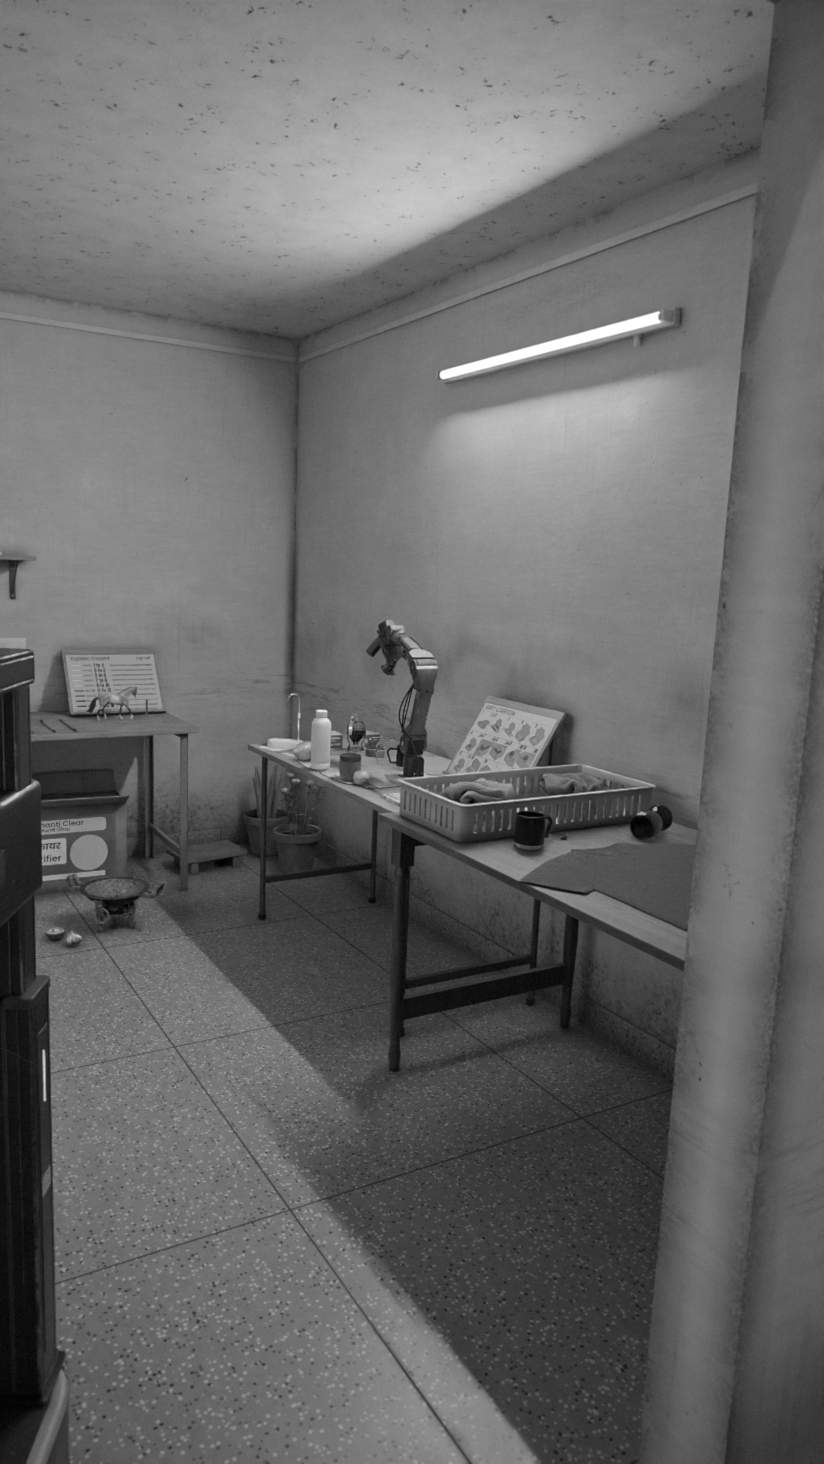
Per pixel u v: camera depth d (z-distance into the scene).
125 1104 2.786
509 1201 2.428
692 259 2.824
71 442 4.615
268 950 3.932
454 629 3.981
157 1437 1.737
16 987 1.400
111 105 2.530
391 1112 2.802
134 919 4.207
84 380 4.599
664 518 2.967
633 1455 1.740
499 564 3.696
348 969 3.779
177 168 2.923
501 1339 1.991
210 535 5.022
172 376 4.797
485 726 3.637
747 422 0.973
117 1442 1.724
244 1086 2.908
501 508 3.667
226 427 4.972
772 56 0.927
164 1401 1.811
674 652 2.958
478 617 3.831
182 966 3.743
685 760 2.943
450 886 4.104
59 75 2.382
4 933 1.386
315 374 4.950
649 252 2.965
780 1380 1.099
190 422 4.877
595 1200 2.445
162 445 4.828
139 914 4.268
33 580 4.632
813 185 0.896
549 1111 2.841
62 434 4.590
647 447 3.013
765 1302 1.058
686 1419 1.115
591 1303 2.099
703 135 2.562
